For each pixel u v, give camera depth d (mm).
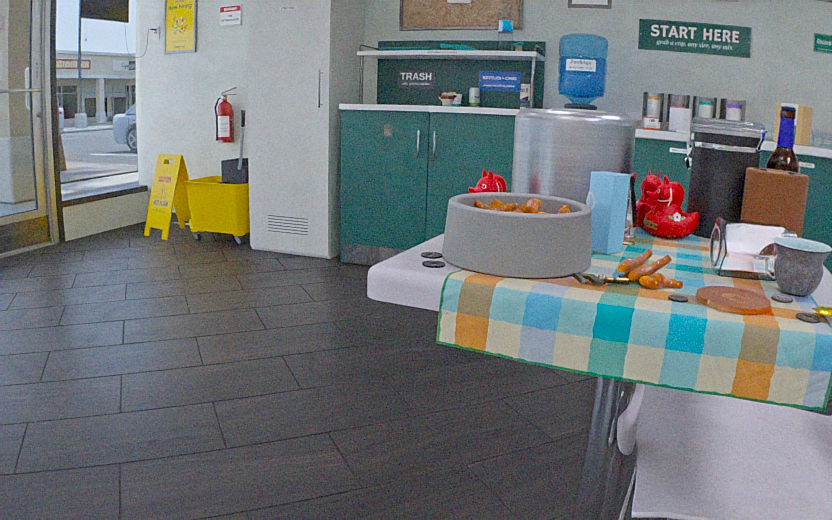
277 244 3908
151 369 2136
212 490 1460
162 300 2908
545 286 635
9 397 1825
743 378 533
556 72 3497
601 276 644
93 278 3225
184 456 1602
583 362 602
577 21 3382
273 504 1424
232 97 4352
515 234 659
